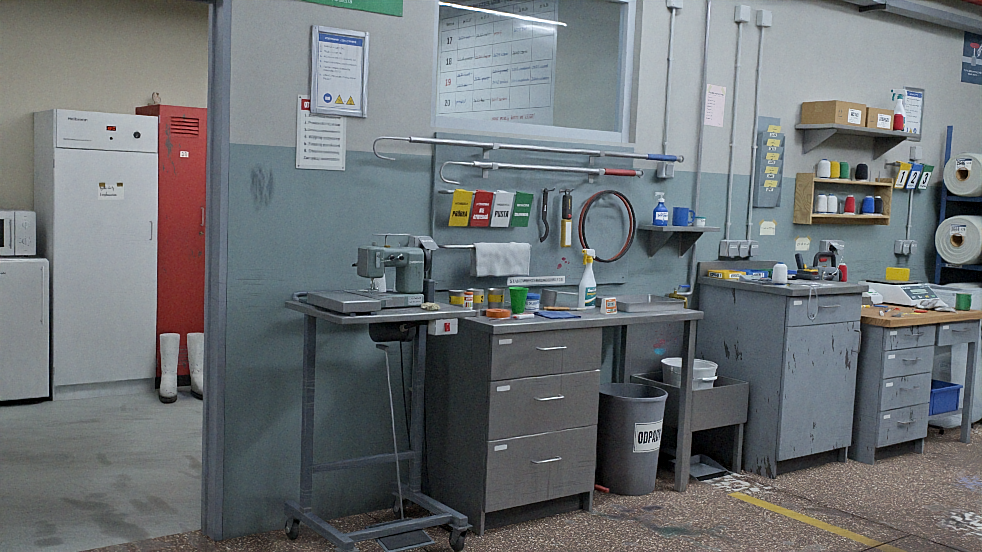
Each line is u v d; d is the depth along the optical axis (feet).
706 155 16.561
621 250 15.382
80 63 20.119
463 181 13.557
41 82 19.715
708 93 16.435
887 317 16.583
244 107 11.623
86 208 18.708
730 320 16.181
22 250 18.435
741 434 15.777
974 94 21.595
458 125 13.660
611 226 15.328
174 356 19.457
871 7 18.519
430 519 11.731
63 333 18.680
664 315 13.945
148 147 19.309
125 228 19.180
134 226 19.280
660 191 15.981
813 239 18.589
